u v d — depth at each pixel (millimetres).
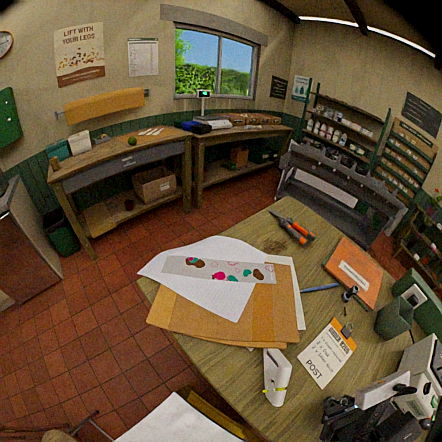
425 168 1063
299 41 1460
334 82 1592
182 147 1464
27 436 405
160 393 910
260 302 398
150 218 1984
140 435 258
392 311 286
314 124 2332
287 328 349
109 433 662
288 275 447
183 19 872
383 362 260
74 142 1107
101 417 733
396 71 659
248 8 911
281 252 510
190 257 479
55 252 1512
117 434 669
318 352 314
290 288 421
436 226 1109
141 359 1056
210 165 2385
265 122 2115
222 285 427
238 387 282
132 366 1016
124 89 1131
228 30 1141
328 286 421
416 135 987
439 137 651
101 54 831
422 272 1481
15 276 1000
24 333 1007
